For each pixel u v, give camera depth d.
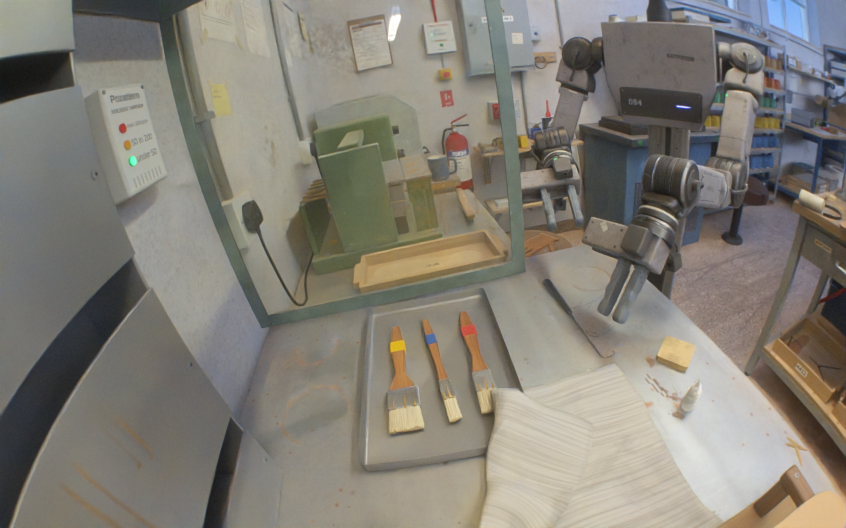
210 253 0.498
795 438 0.240
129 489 0.136
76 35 0.182
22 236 0.098
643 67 0.674
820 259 0.754
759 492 0.214
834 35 1.856
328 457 0.377
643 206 0.430
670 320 0.473
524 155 2.368
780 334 1.052
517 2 1.724
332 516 0.308
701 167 0.426
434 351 0.497
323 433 0.409
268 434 0.412
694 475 0.266
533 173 0.631
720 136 0.566
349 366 0.513
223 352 0.477
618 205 2.071
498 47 0.457
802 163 2.633
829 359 0.870
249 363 0.552
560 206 0.691
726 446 0.278
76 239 0.145
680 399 0.353
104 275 0.170
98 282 0.163
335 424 0.421
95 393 0.139
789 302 1.477
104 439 0.133
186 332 0.394
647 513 0.250
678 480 0.268
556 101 2.203
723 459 0.267
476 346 0.492
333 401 0.456
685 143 0.846
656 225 0.406
